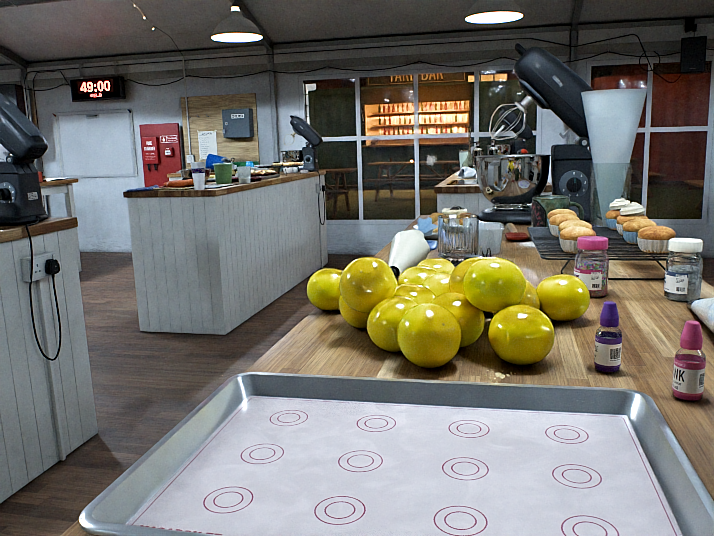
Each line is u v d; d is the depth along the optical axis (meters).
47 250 2.377
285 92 6.690
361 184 6.699
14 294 2.216
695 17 5.714
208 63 6.740
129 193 3.997
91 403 2.645
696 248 0.952
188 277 4.033
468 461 0.498
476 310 0.771
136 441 2.608
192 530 0.418
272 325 4.244
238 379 0.644
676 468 0.449
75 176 7.426
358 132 6.600
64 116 7.310
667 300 0.984
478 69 6.220
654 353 0.747
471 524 0.416
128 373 3.409
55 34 6.552
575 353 0.757
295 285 5.402
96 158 7.323
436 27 6.130
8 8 6.075
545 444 0.522
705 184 5.968
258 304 4.598
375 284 0.794
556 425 0.556
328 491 0.462
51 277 2.400
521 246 1.516
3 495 2.170
